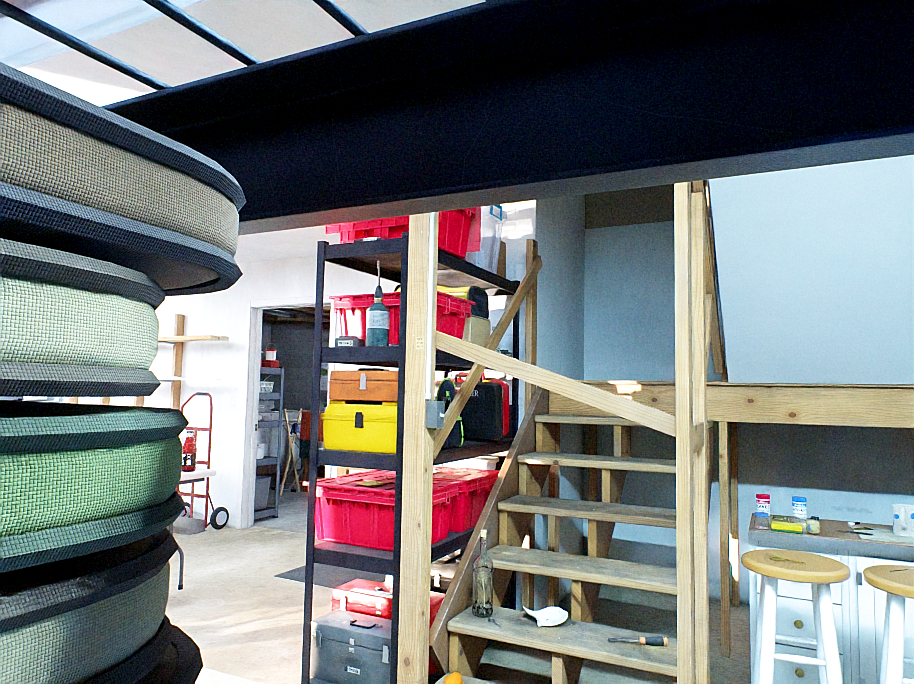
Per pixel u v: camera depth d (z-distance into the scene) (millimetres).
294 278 5798
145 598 116
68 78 2485
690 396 1996
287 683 2803
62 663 99
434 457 2477
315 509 2656
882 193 2293
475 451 3086
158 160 117
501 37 202
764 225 2524
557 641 2327
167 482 120
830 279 2619
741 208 2498
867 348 2826
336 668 2615
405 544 2393
